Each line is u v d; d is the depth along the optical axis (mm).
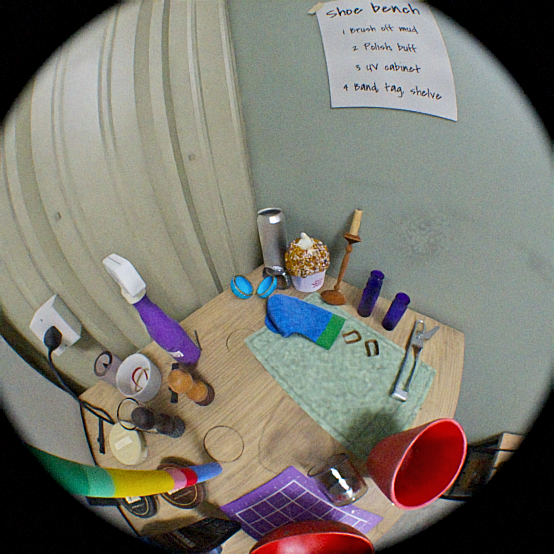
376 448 104
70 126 81
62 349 126
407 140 164
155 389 208
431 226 205
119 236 247
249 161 412
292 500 71
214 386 232
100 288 236
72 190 141
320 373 233
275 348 283
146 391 188
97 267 223
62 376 142
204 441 151
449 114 86
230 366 264
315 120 245
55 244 138
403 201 224
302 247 344
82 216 174
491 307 141
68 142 95
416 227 228
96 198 187
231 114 312
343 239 354
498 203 90
